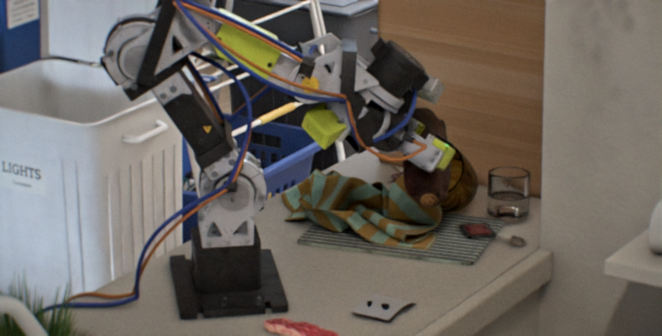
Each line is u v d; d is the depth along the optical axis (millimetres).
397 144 2308
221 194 2208
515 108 2564
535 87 2536
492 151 2607
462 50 2590
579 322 2415
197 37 2161
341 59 2192
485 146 2611
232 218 2240
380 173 2685
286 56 2194
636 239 2276
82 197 4165
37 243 4288
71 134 4122
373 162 2729
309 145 4853
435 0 2594
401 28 2641
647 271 2188
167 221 2180
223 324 2205
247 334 2178
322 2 4978
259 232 2477
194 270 2283
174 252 2416
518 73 2546
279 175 4769
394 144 2282
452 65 2607
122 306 2257
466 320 2233
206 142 2213
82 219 4186
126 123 4193
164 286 2313
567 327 2428
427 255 2384
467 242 2424
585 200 2359
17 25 6156
